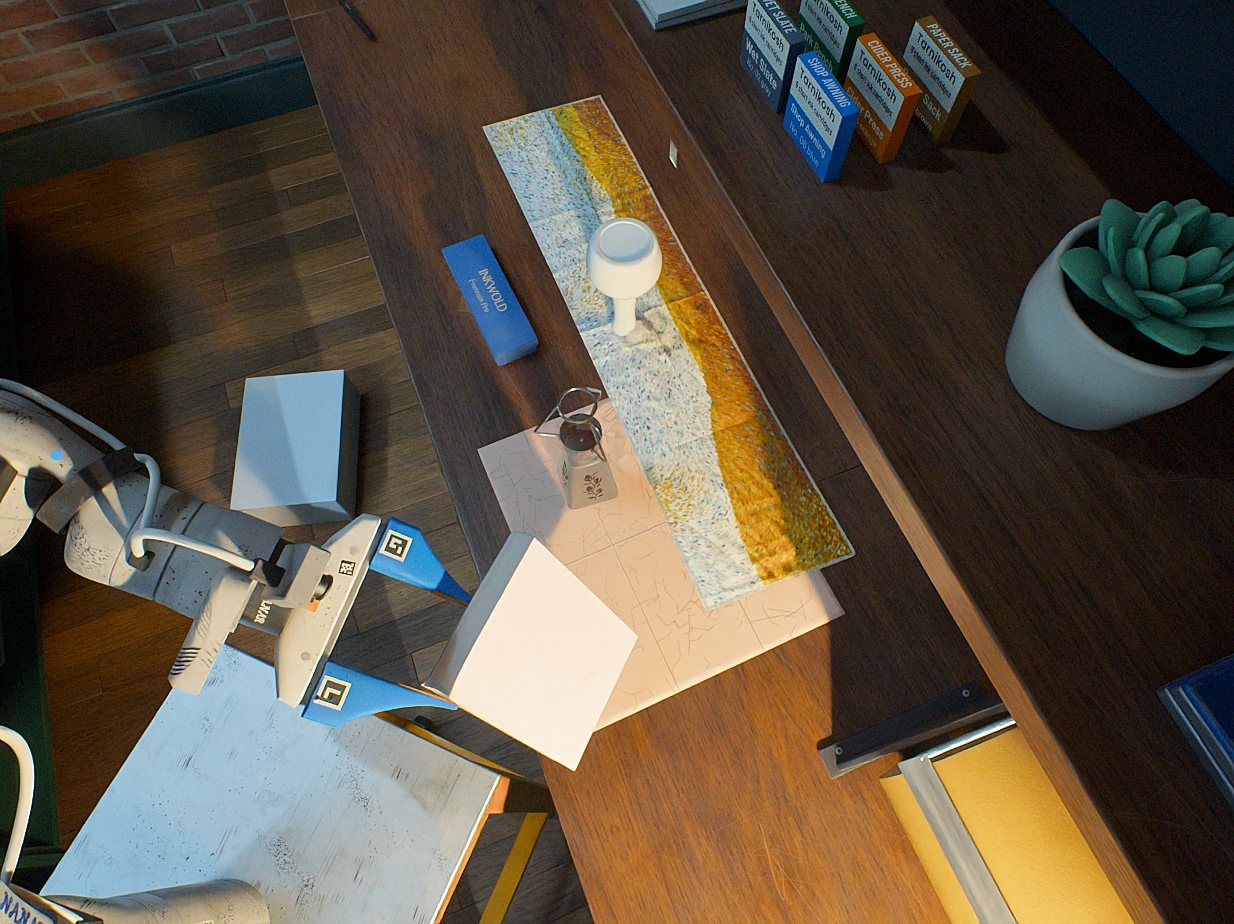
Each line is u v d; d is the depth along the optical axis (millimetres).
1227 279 290
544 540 816
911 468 345
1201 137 419
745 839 696
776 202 410
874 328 376
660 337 920
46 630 1686
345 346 1987
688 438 863
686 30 467
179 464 1851
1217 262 276
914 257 394
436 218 1001
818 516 824
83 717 1609
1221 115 405
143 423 1898
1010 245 397
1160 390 301
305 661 506
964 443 350
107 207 2189
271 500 1675
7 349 1862
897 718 733
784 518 823
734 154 425
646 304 940
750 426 870
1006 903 516
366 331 2005
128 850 718
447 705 550
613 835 698
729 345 915
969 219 404
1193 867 278
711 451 857
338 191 2207
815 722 737
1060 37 462
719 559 804
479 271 930
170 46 2073
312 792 737
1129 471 344
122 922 521
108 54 2030
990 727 541
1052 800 524
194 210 2181
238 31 2106
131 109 2158
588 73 1111
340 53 1133
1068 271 300
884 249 397
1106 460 346
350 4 1180
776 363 905
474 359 911
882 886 680
